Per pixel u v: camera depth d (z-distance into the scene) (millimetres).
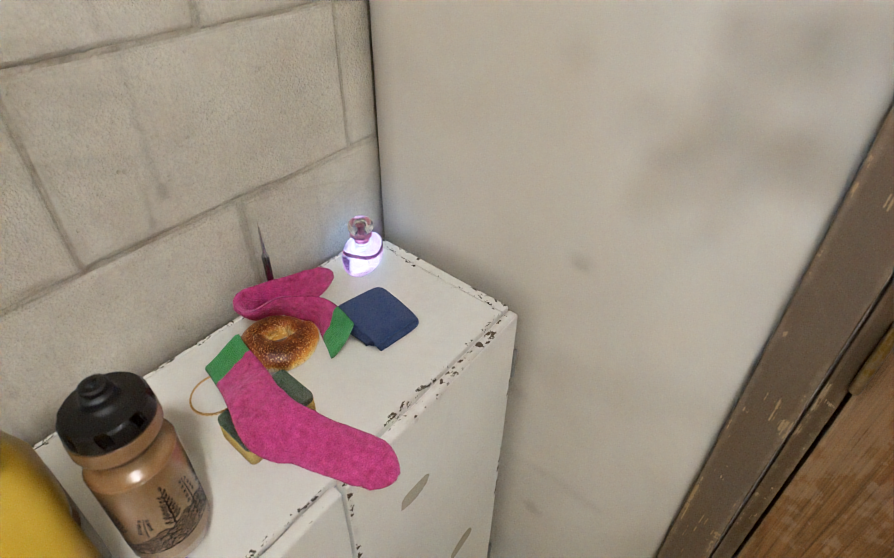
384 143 867
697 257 604
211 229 686
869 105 444
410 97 782
